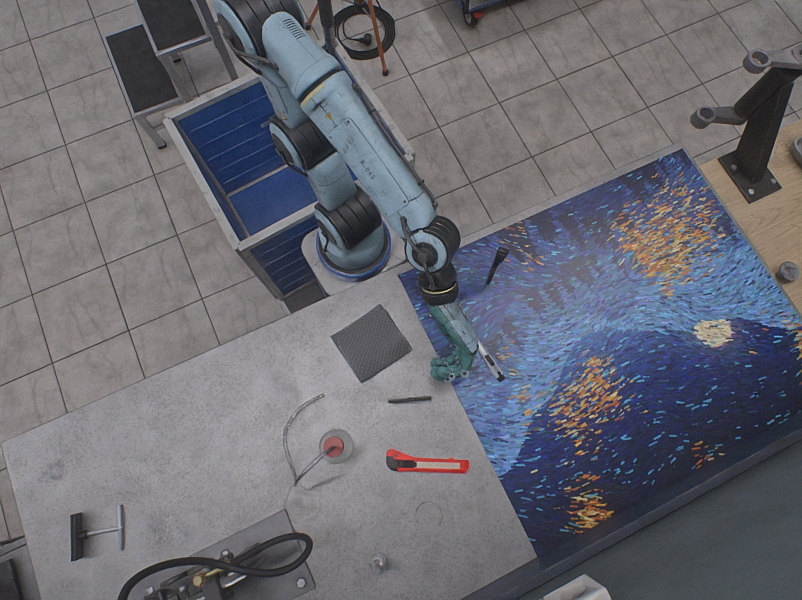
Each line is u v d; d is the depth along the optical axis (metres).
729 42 2.361
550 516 0.959
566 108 2.249
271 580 0.917
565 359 1.039
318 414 1.004
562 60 2.317
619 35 2.360
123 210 2.082
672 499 0.899
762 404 1.021
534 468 0.981
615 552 0.890
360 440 0.992
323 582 0.925
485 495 0.969
